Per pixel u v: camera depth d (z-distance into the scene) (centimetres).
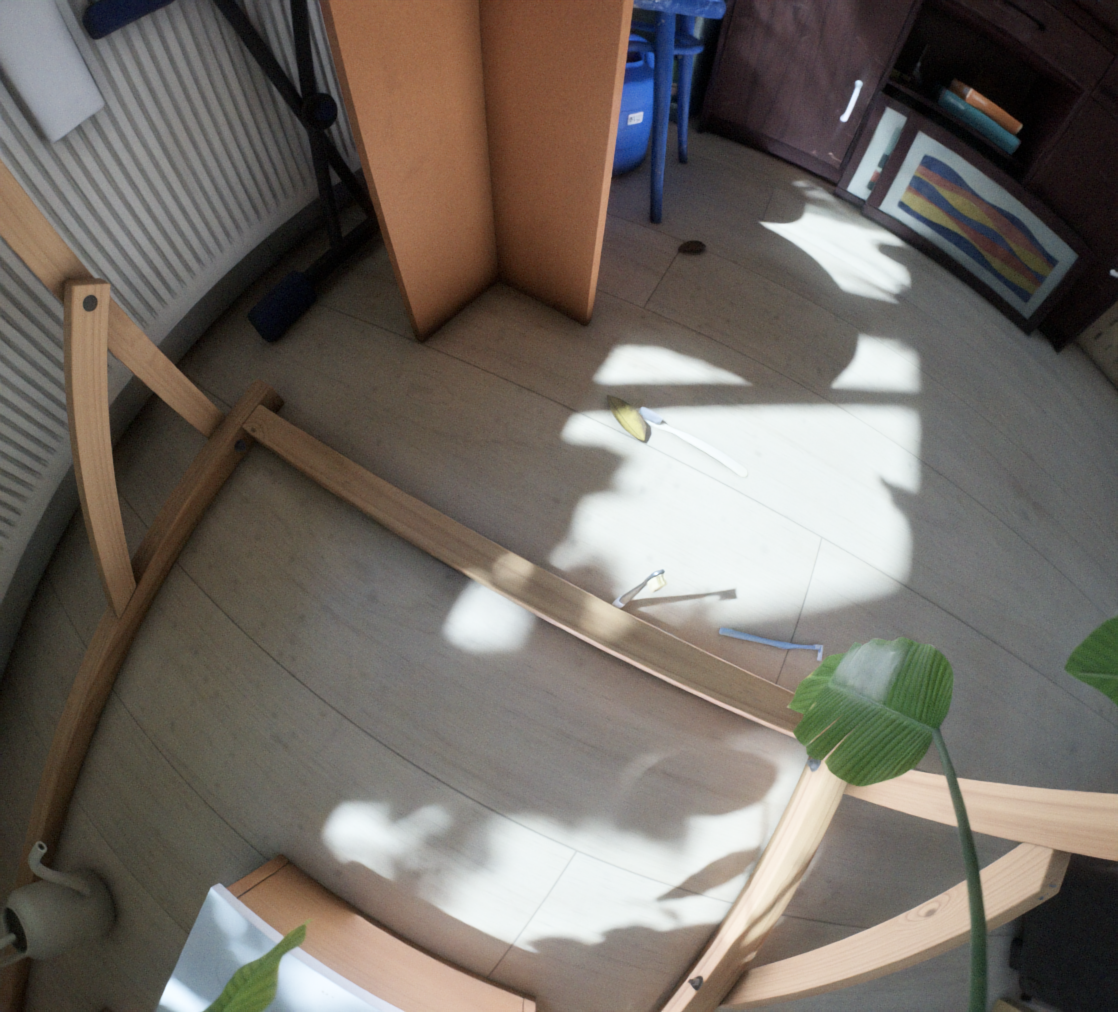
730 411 59.8
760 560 51.3
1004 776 36.5
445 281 58.2
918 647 21.0
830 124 78.0
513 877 36.6
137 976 20.8
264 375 61.3
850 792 34.9
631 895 35.6
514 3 26.1
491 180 50.5
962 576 50.1
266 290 69.7
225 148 41.3
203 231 46.5
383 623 47.6
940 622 47.5
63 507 47.9
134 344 34.4
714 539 52.3
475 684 45.3
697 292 69.5
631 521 53.1
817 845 33.5
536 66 32.2
